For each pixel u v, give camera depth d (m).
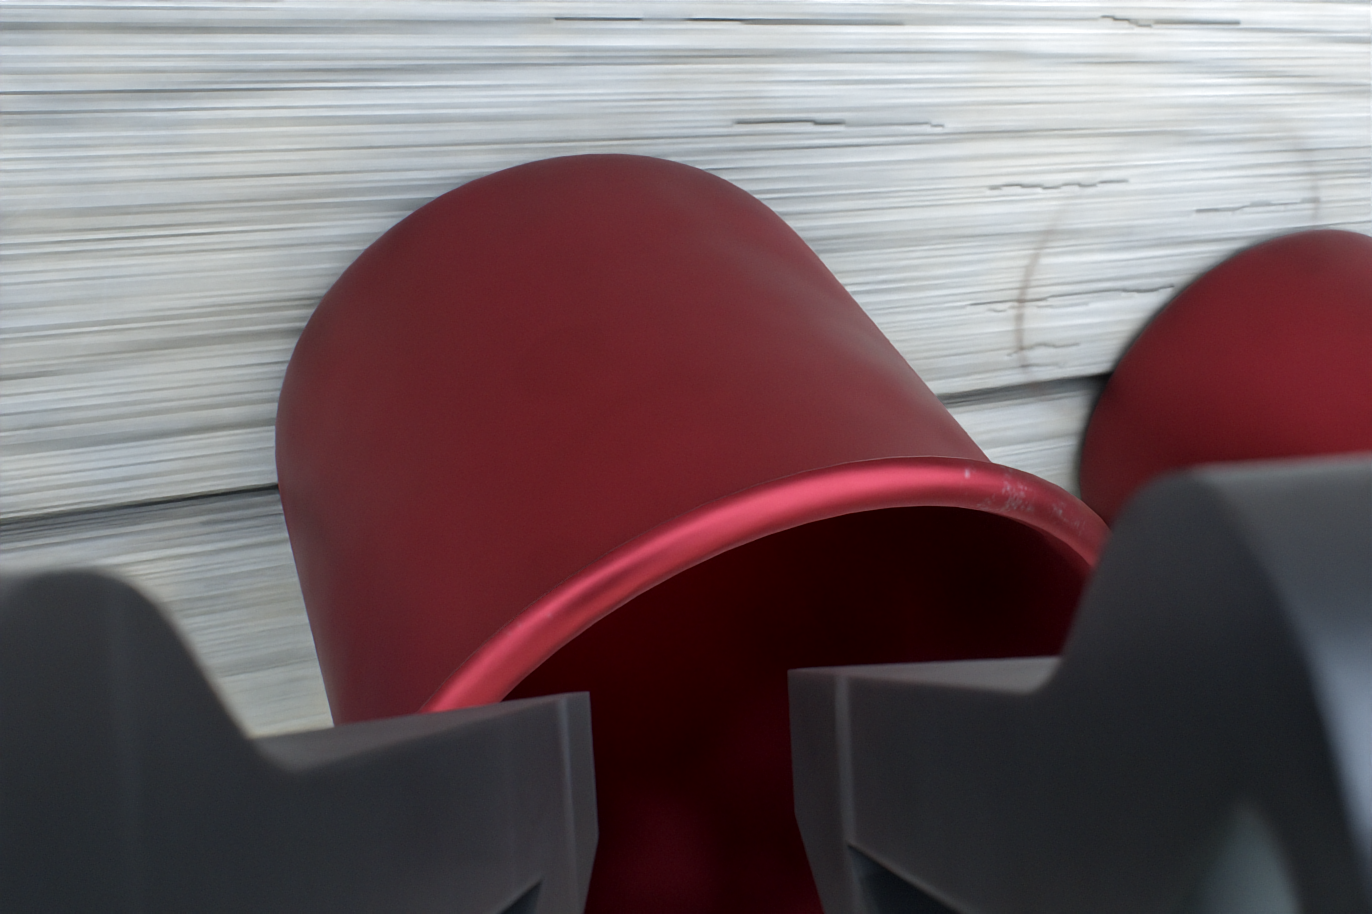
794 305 0.170
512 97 0.186
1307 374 0.237
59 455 0.184
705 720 0.214
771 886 0.194
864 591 0.214
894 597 0.209
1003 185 0.231
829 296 0.180
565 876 0.091
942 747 0.065
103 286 0.175
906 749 0.072
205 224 0.176
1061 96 0.226
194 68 0.166
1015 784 0.056
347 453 0.164
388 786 0.059
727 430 0.145
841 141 0.212
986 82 0.218
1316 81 0.250
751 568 0.230
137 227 0.173
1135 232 0.250
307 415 0.175
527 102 0.187
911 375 0.174
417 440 0.156
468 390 0.156
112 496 0.190
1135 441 0.255
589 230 0.173
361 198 0.184
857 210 0.220
